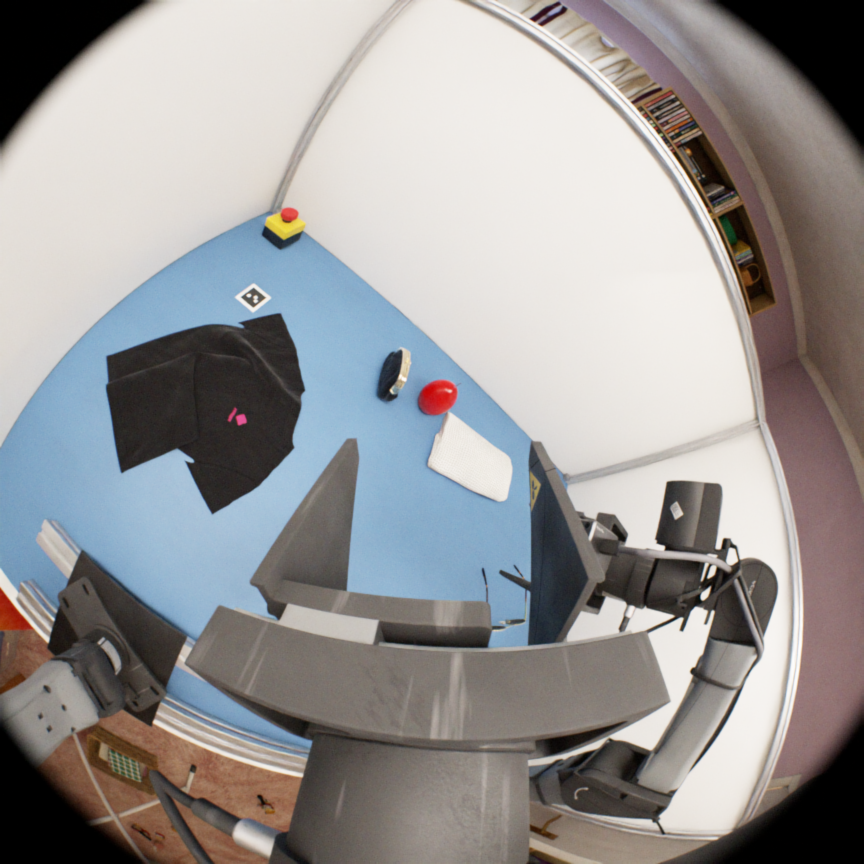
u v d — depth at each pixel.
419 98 0.291
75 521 0.201
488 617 0.058
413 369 0.668
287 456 0.452
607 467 0.821
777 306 0.858
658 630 0.424
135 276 0.300
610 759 0.144
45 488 0.170
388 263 0.602
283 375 0.480
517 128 0.299
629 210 0.334
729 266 0.285
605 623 0.538
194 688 0.234
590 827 0.267
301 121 0.326
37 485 0.159
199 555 0.323
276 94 0.216
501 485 0.670
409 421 0.620
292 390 0.484
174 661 0.213
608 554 0.194
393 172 0.428
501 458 0.698
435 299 0.639
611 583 0.231
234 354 0.430
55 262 0.112
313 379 0.517
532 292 0.540
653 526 0.600
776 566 0.273
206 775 0.439
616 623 0.516
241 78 0.138
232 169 0.314
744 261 0.774
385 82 0.269
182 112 0.123
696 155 0.591
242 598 0.341
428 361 0.704
